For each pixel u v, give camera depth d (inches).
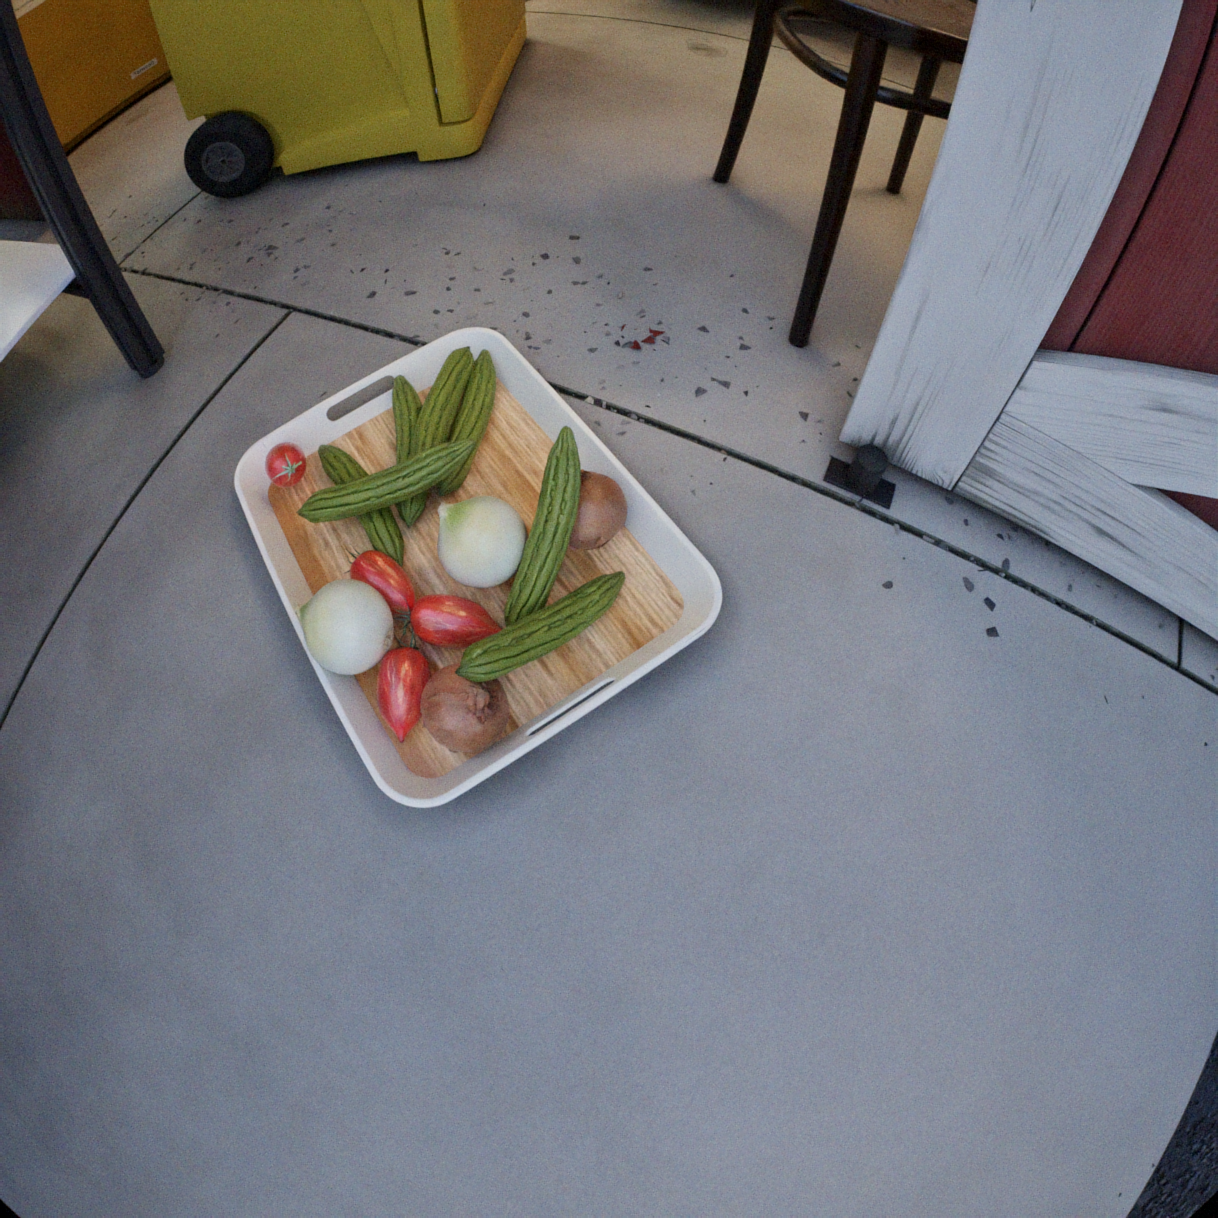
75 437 31.23
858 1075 17.80
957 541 27.48
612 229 37.14
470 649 21.75
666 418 30.33
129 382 32.95
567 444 23.34
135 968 18.83
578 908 21.19
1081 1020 17.46
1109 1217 11.16
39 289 24.93
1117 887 20.00
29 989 17.20
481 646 21.69
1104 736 23.13
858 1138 16.47
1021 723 23.67
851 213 38.87
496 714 21.99
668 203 38.58
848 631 25.67
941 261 18.99
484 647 21.69
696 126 44.29
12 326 23.65
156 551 27.52
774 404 30.77
